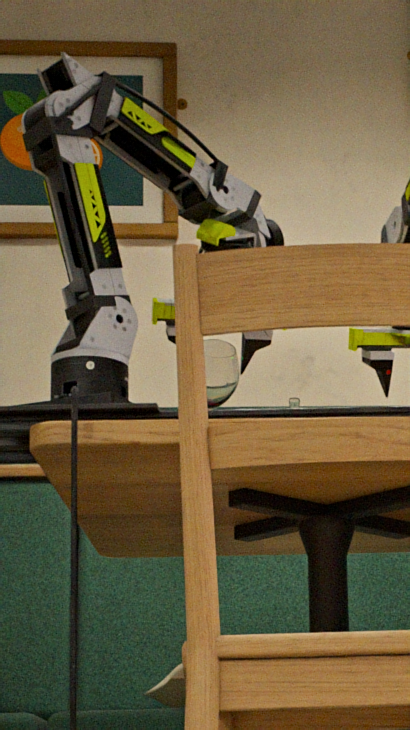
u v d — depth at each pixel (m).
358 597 2.729
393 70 3.025
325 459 1.354
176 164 1.918
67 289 1.826
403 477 1.873
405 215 2.100
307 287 1.346
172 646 2.672
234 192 1.980
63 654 2.651
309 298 1.347
